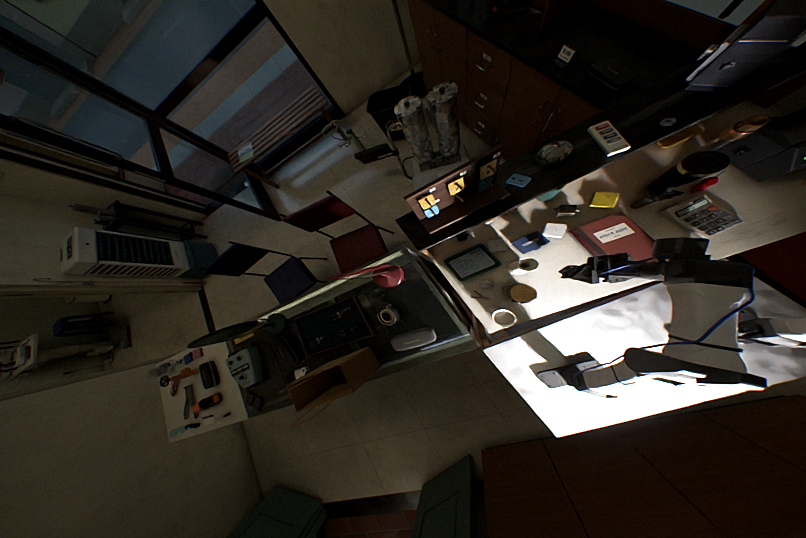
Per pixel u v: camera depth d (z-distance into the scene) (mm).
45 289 1632
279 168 2433
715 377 321
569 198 723
